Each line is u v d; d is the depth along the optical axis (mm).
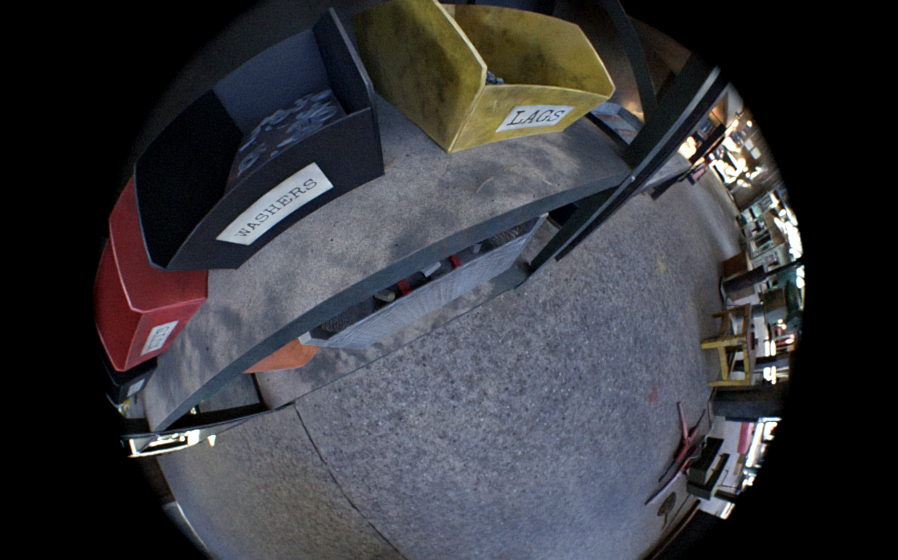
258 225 91
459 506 468
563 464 504
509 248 378
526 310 643
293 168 72
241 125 124
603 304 653
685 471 355
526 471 504
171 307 64
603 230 741
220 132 88
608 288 670
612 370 590
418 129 153
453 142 127
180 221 54
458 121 103
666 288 682
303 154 67
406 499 472
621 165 156
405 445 529
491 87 71
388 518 442
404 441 532
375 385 576
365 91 56
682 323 636
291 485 444
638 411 540
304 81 133
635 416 536
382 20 63
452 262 530
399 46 82
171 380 81
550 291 661
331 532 392
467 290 521
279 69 94
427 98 111
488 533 427
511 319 635
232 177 107
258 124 136
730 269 676
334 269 116
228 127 101
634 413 540
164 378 79
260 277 114
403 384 580
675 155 435
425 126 142
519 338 620
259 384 444
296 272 115
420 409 561
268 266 116
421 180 134
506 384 584
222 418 252
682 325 633
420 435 539
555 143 155
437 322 509
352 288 118
